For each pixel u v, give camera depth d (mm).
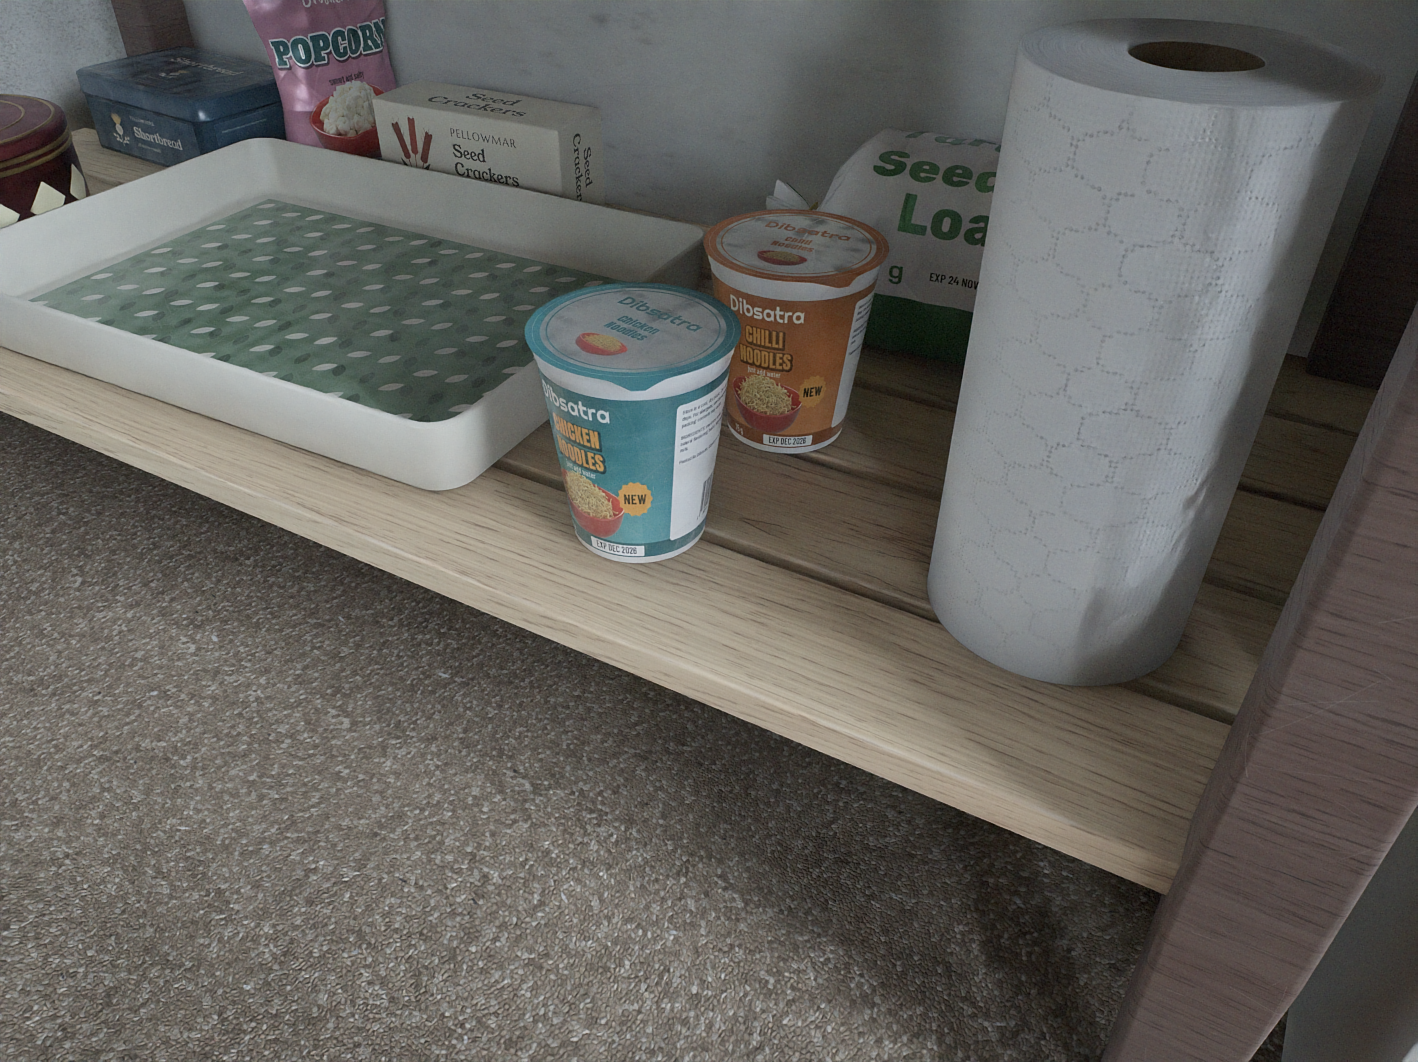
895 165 620
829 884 624
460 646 779
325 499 546
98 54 1070
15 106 797
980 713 434
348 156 828
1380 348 633
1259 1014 371
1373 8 611
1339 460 584
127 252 776
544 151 799
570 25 866
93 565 848
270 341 669
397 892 617
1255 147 315
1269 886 339
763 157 844
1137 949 593
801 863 635
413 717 724
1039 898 618
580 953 588
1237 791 326
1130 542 401
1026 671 448
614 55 861
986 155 619
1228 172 319
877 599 499
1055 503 400
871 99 778
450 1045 547
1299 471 575
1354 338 637
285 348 662
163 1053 542
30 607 808
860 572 504
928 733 425
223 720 720
